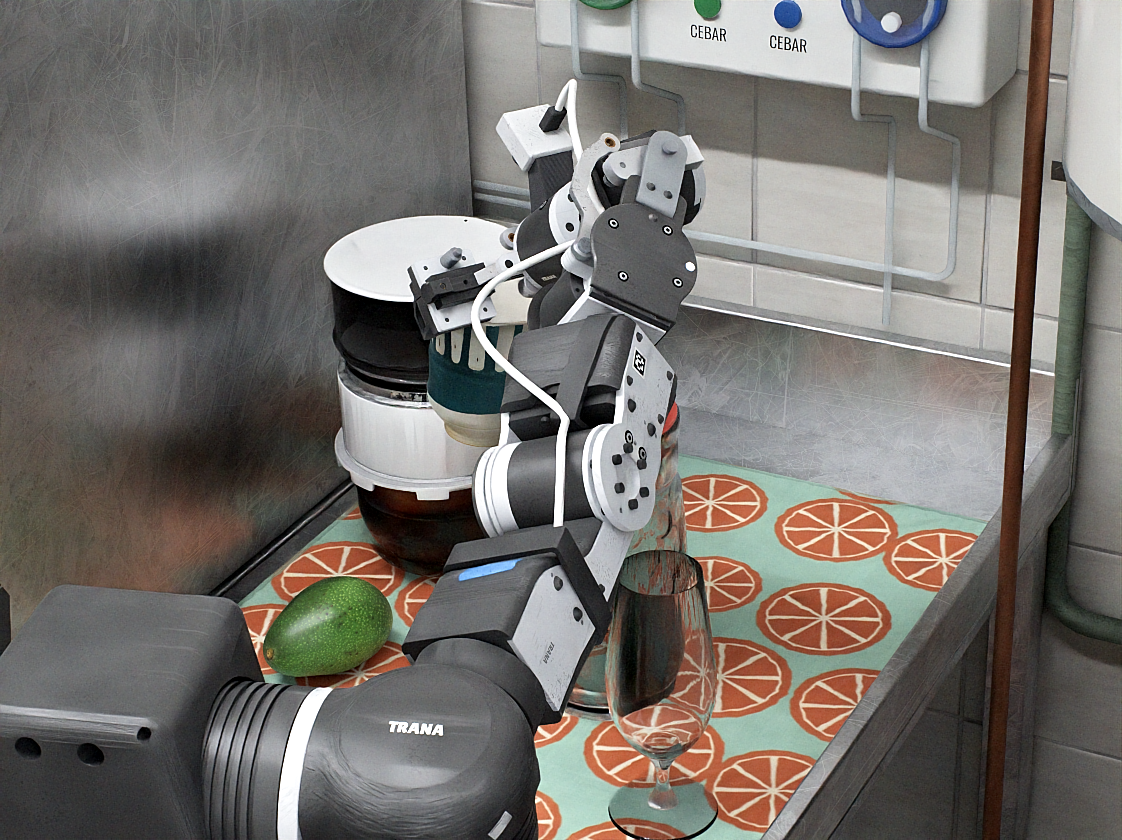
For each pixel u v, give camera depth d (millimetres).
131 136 1636
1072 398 1901
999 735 1748
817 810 1511
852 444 2016
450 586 1192
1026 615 1959
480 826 1059
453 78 2012
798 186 1966
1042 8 1489
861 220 1952
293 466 1906
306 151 1834
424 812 1052
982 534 1781
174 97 1671
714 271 2042
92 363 1647
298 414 1898
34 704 1073
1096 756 2070
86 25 1570
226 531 1838
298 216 1841
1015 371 1609
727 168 1992
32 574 1633
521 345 1304
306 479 1928
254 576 1860
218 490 1817
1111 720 2046
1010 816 2057
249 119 1757
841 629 1762
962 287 1934
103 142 1610
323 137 1851
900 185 1921
